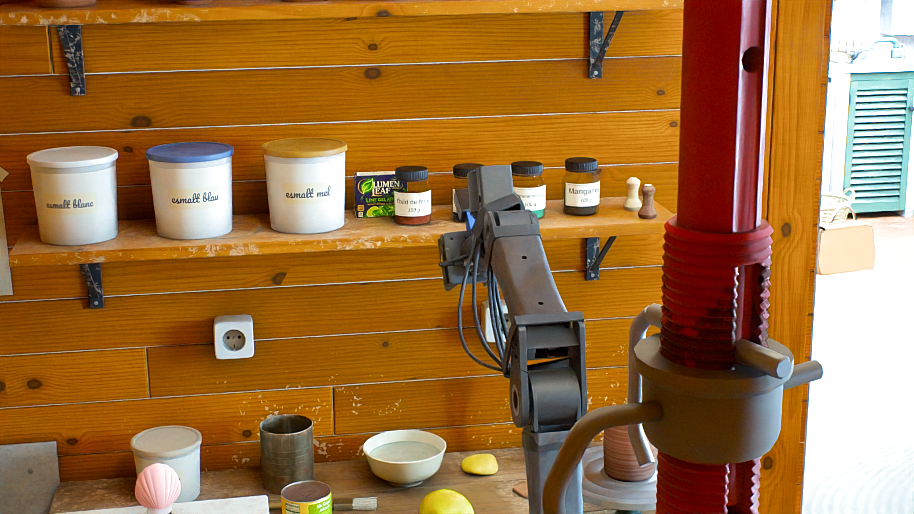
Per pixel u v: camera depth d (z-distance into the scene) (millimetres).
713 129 613
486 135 2289
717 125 612
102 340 2273
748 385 626
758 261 629
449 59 2245
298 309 2315
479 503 2219
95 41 2146
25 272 2223
